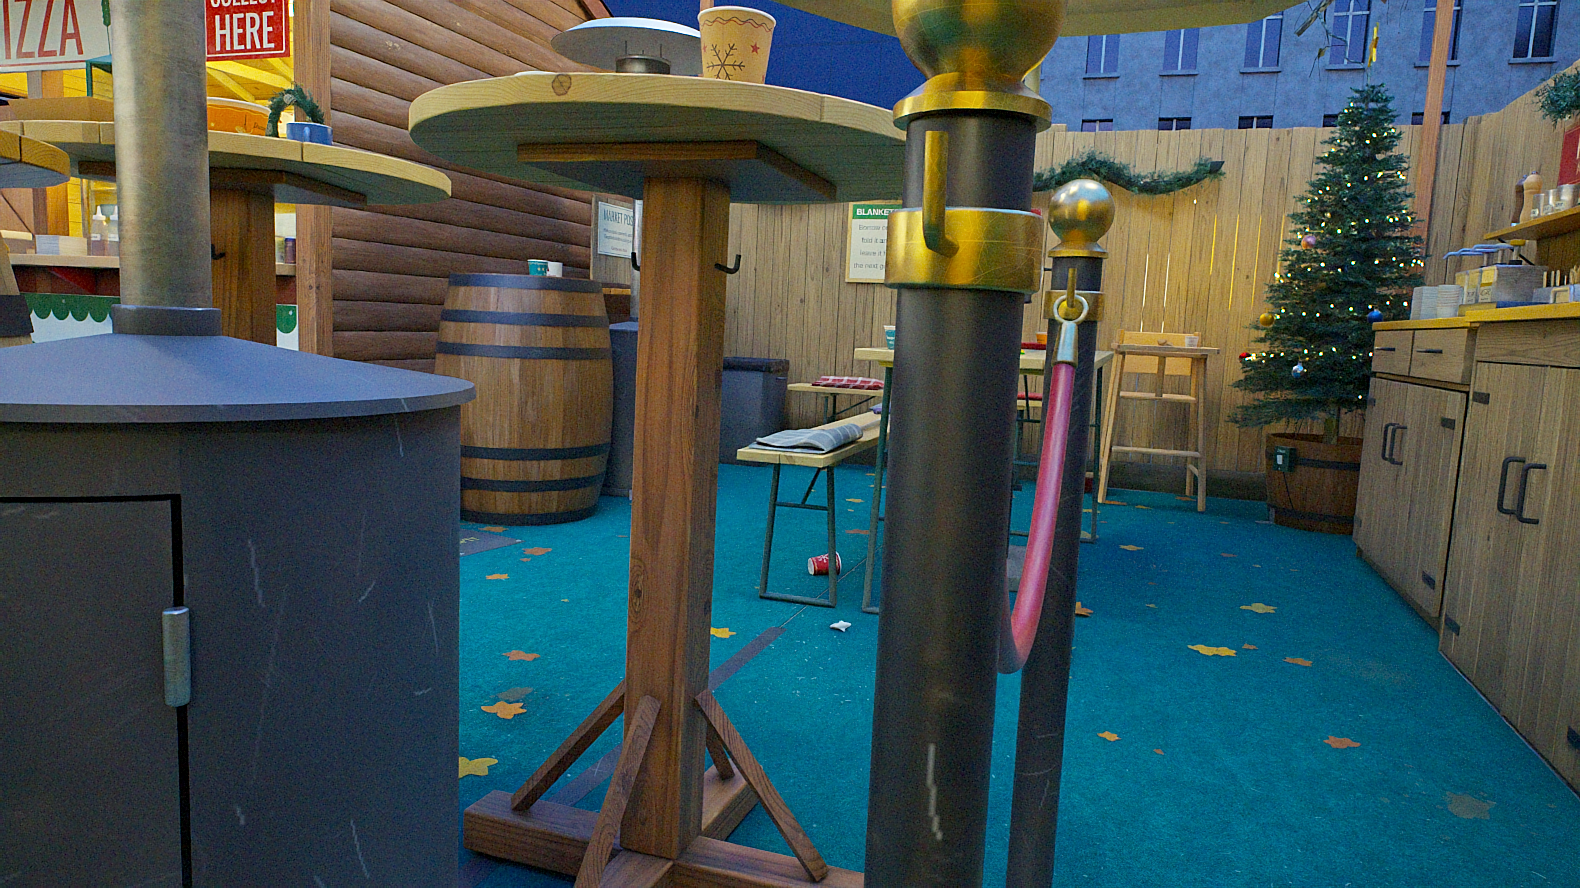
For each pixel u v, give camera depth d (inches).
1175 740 81.20
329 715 26.99
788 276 234.22
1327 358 169.84
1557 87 140.14
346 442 26.57
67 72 250.67
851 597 119.45
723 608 112.49
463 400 30.84
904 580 15.74
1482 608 96.42
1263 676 97.78
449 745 32.55
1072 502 41.76
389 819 29.17
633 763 51.50
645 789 54.48
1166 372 202.19
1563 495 80.67
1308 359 177.92
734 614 110.39
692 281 51.26
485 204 183.43
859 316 229.50
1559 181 137.87
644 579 53.50
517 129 45.54
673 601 53.03
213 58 148.89
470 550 133.61
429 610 30.35
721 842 56.59
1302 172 197.26
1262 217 200.36
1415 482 123.87
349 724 27.53
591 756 73.41
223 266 66.70
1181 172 202.75
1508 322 96.10
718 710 54.47
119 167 28.96
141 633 23.81
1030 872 43.70
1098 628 111.34
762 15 44.31
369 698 28.05
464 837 58.99
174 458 23.72
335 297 151.06
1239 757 78.44
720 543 145.00
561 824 57.69
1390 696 93.77
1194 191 203.94
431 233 169.71
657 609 53.39
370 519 27.50
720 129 43.06
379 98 156.02
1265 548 158.96
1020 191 15.01
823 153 47.25
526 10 190.03
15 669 23.08
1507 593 90.56
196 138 29.58
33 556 22.87
